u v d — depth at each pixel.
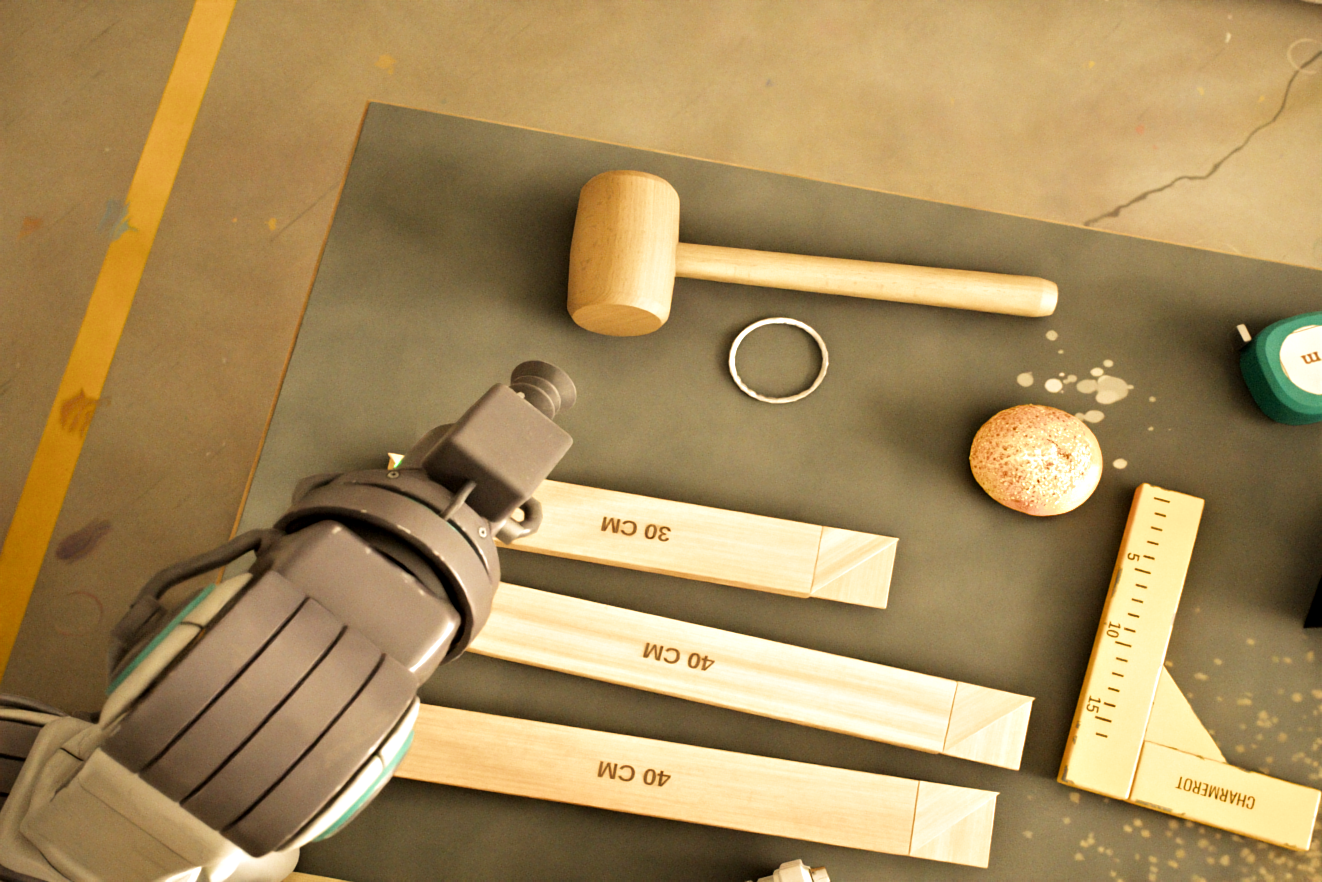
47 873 0.612
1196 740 0.926
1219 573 0.967
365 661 0.435
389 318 0.999
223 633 0.414
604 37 2.071
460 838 0.911
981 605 0.958
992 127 2.049
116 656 0.451
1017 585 0.962
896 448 0.984
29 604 1.841
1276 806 0.915
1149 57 2.084
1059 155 2.040
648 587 0.955
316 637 0.429
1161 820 0.924
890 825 0.902
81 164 2.000
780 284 0.983
